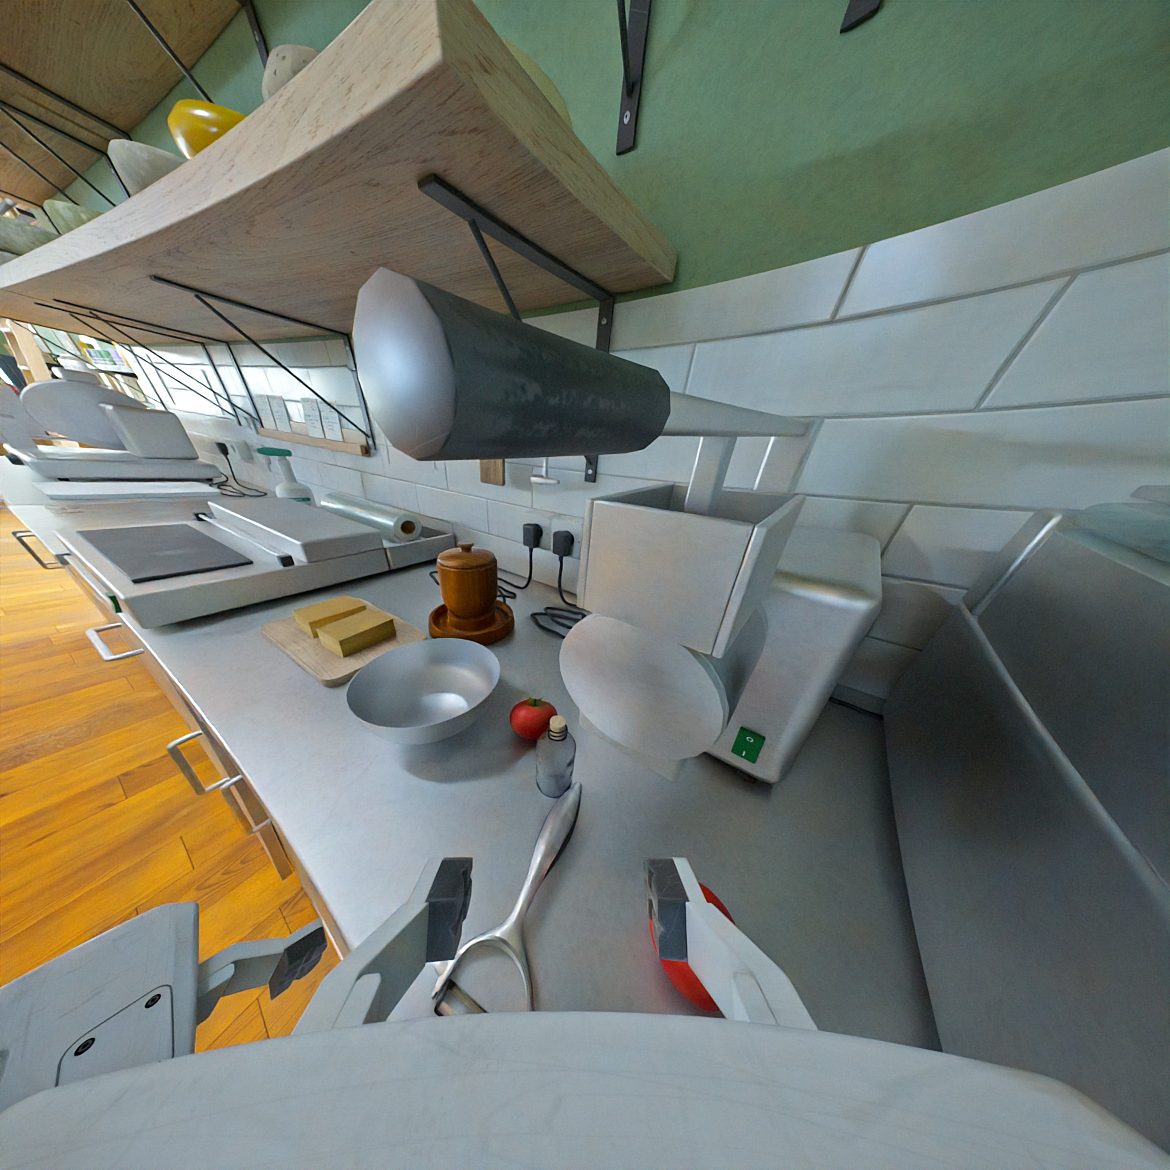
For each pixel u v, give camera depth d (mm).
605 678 262
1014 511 416
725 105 449
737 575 181
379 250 481
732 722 374
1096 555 275
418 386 64
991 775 268
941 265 392
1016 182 369
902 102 389
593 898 302
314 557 749
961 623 397
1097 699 222
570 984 263
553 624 697
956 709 336
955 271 389
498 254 456
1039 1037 200
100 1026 175
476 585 584
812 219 432
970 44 369
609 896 304
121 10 861
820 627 293
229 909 1002
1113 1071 174
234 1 789
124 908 1022
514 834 341
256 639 612
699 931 110
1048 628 279
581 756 420
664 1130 70
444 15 247
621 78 494
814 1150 70
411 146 312
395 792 373
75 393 1662
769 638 319
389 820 349
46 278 930
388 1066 76
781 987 95
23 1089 163
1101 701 219
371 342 67
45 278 932
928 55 379
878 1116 74
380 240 456
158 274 728
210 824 1178
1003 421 400
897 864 348
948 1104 77
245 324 1024
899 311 412
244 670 540
